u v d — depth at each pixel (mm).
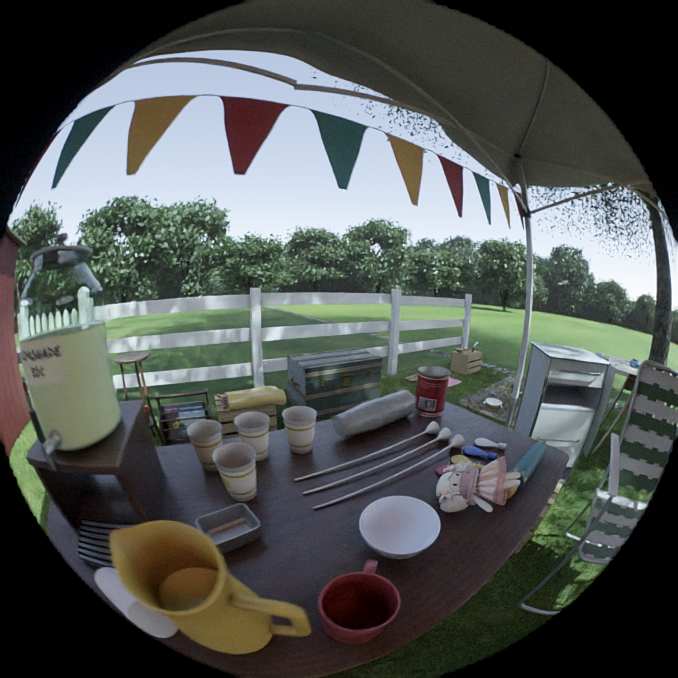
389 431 672
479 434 618
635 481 304
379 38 307
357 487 453
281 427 2018
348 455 564
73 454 183
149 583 89
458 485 374
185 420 1554
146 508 249
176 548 134
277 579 233
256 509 374
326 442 618
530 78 288
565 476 949
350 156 463
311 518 367
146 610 72
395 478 476
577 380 885
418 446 592
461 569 230
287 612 93
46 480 131
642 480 256
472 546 270
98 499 258
